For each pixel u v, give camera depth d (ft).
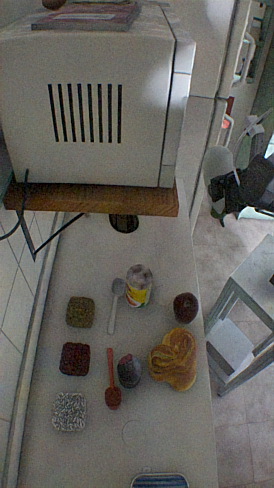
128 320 2.465
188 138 3.629
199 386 2.135
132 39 1.036
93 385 2.091
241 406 4.561
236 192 1.655
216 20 2.495
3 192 1.605
